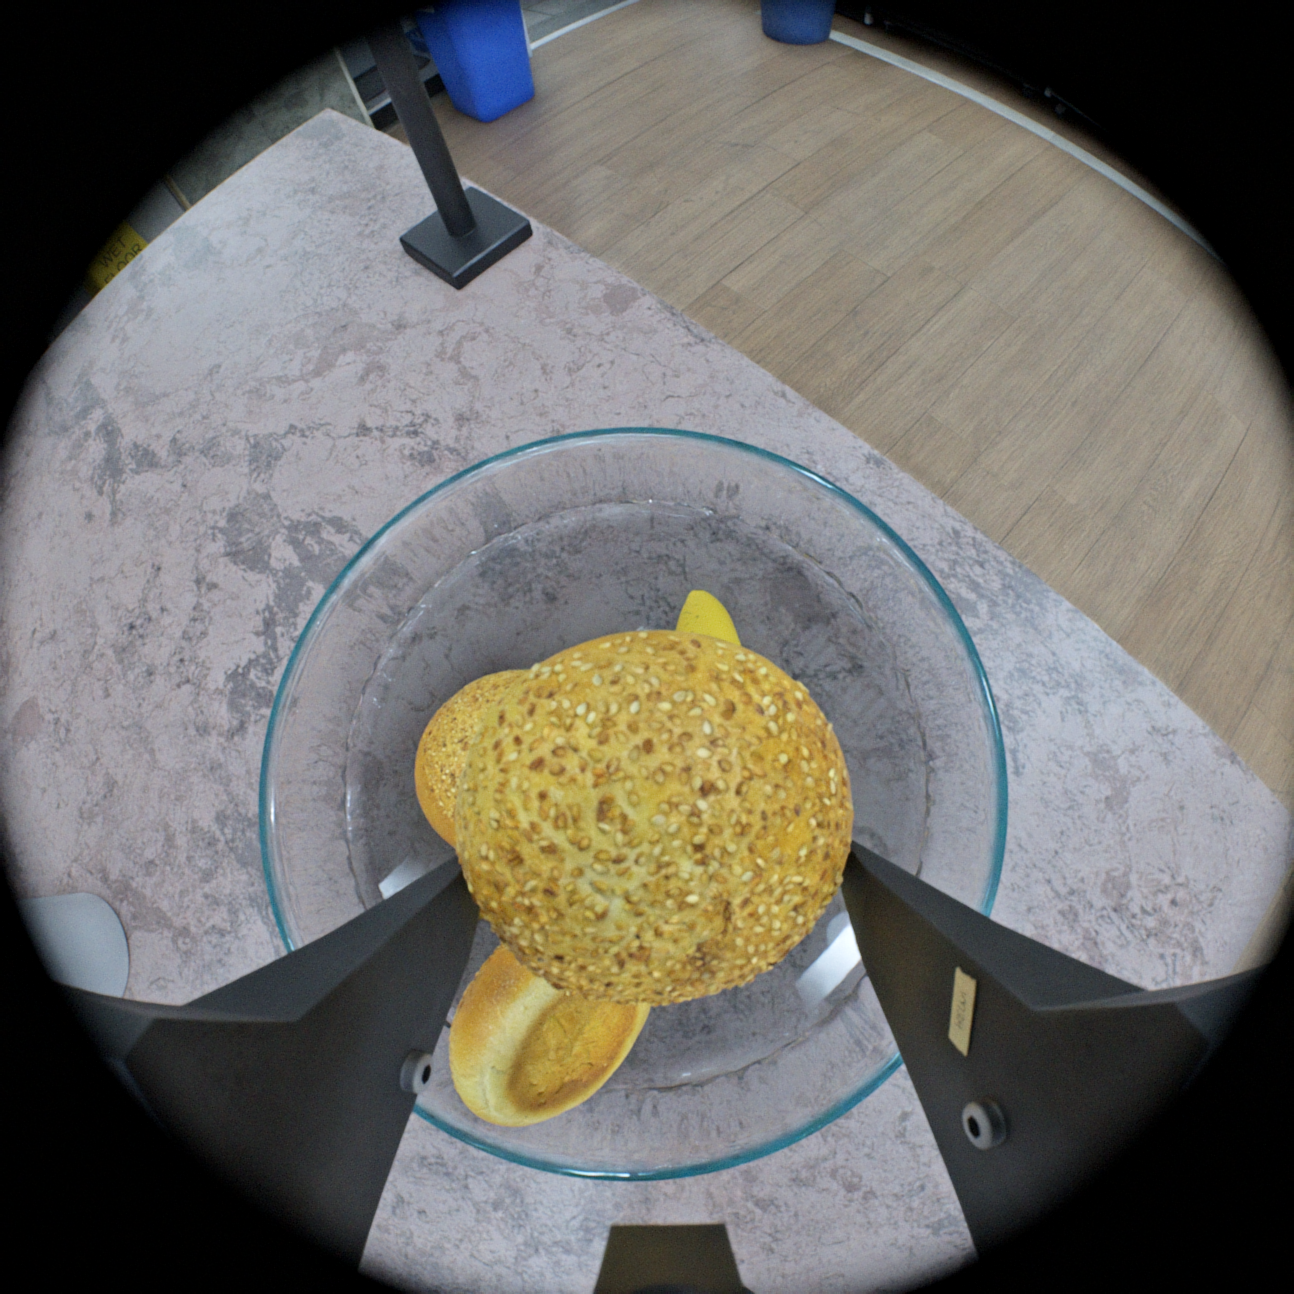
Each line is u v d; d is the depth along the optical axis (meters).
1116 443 1.216
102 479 0.320
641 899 0.085
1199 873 0.218
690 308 1.397
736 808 0.085
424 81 1.706
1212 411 1.223
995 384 1.277
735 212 1.479
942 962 0.081
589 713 0.085
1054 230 1.399
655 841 0.082
